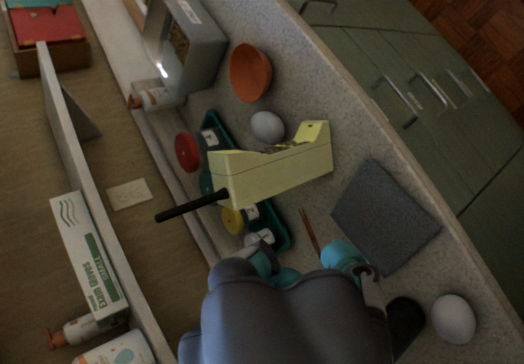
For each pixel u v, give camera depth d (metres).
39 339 0.616
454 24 1.048
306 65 0.557
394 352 0.443
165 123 0.979
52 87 0.625
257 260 0.166
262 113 0.628
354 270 0.199
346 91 0.509
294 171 0.522
